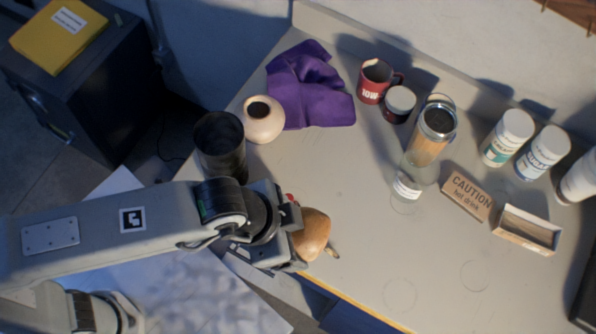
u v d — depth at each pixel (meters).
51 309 0.680
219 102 1.948
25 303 0.603
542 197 1.086
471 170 1.106
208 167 0.930
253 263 0.598
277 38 1.378
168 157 2.083
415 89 1.191
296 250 0.695
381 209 1.057
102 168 2.050
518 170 1.088
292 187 1.070
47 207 1.966
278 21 1.307
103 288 1.024
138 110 1.971
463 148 1.128
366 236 1.031
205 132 0.957
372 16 1.105
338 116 1.143
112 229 0.471
